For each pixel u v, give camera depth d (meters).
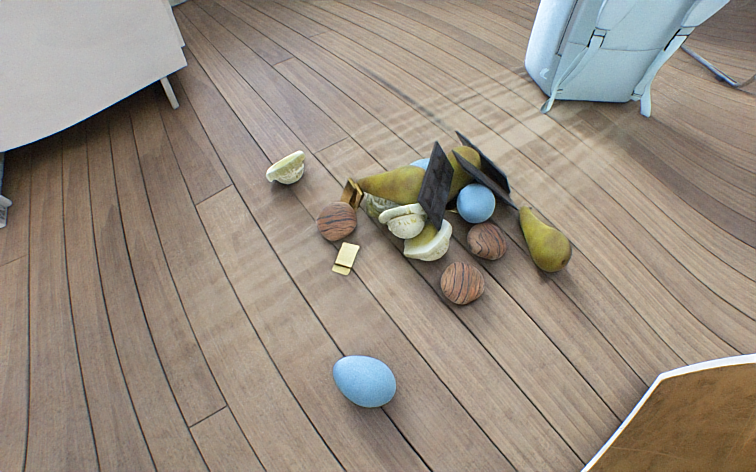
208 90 0.809
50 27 0.505
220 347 0.458
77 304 0.490
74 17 0.512
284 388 0.429
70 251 0.552
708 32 1.035
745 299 0.462
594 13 0.535
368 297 0.495
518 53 0.879
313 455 0.383
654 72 0.638
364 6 1.078
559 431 0.383
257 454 0.381
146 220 0.583
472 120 0.697
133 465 0.361
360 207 0.584
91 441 0.375
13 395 0.409
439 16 1.018
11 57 0.506
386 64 0.826
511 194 0.589
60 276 0.521
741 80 0.842
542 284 0.497
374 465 0.376
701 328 0.439
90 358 0.439
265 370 0.441
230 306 0.491
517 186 0.599
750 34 1.003
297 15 1.059
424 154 0.642
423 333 0.465
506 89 0.766
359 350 0.455
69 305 0.489
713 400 0.266
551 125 0.695
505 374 0.430
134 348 0.452
